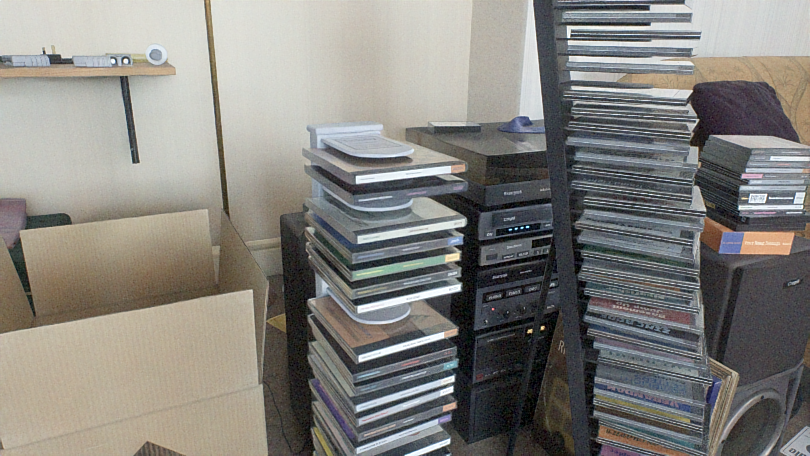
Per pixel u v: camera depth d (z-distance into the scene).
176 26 1.743
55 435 0.880
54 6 1.596
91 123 1.722
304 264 1.062
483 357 1.191
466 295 1.174
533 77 1.958
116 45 1.689
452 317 1.250
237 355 0.975
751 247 1.013
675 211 0.687
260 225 2.052
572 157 0.747
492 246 1.113
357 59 2.025
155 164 1.836
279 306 1.873
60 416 0.872
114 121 1.747
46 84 1.642
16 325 1.096
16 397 0.831
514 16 1.935
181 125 1.835
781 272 0.988
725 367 1.004
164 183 1.865
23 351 0.813
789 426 1.332
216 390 0.981
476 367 1.191
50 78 1.642
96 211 1.801
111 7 1.655
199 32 1.776
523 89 1.955
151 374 0.915
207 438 1.001
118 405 0.909
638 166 0.689
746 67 1.853
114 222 1.275
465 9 2.150
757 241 1.009
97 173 1.770
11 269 1.163
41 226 1.484
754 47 2.407
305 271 1.062
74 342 0.841
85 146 1.733
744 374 1.037
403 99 2.150
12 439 0.852
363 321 0.615
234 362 0.978
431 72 2.167
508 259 1.142
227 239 1.289
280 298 1.929
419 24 2.087
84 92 1.689
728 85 1.622
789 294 1.022
